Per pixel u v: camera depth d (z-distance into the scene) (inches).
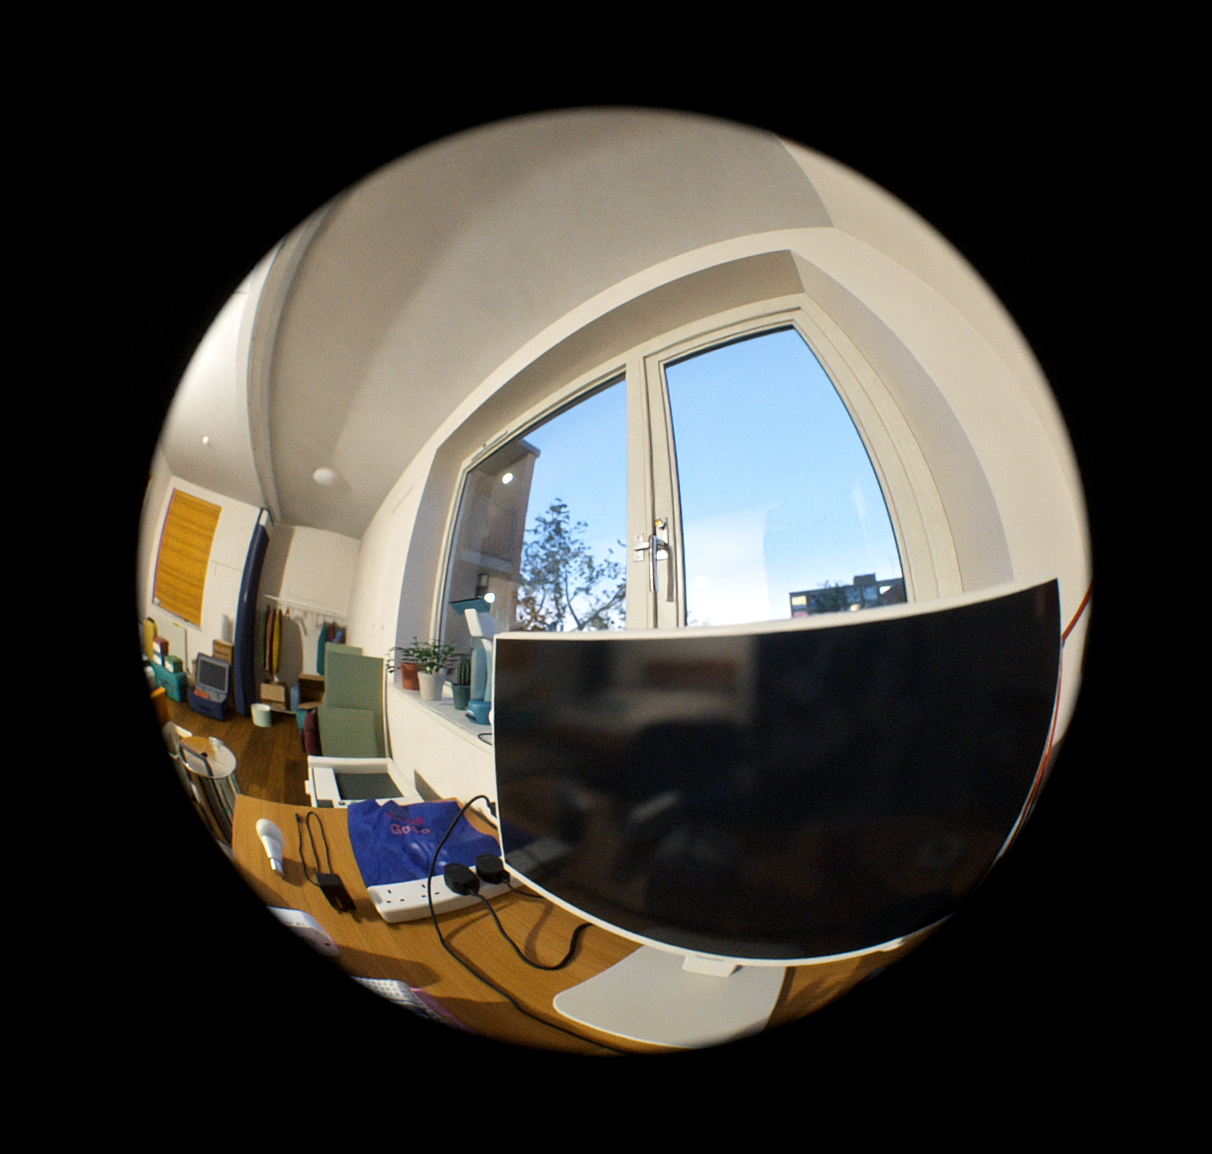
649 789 6.74
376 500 83.07
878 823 3.17
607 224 17.48
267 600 70.95
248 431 24.71
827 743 4.68
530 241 19.20
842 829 3.69
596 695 8.37
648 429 26.86
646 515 24.59
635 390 28.94
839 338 15.81
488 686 27.75
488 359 39.70
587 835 7.35
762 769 5.34
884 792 3.43
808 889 3.36
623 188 11.34
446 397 46.79
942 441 8.63
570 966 4.69
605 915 5.96
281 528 78.80
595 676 8.54
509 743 10.19
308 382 28.57
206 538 35.52
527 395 39.49
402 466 67.13
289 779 30.21
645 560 23.74
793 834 4.34
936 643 3.63
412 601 44.52
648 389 28.60
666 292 22.67
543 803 8.63
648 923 5.13
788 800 4.75
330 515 88.11
